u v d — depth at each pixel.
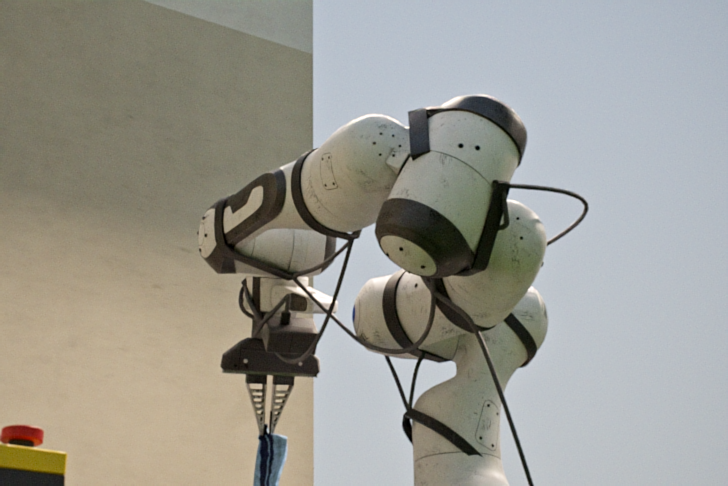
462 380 1.655
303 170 1.569
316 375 1.887
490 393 1.661
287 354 1.866
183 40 3.243
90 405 2.777
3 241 2.801
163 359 2.907
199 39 3.271
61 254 2.863
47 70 3.006
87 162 2.978
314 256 1.761
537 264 1.482
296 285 1.848
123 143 3.047
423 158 1.422
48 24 3.050
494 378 1.475
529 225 1.474
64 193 2.919
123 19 3.169
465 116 1.444
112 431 2.783
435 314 1.619
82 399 2.772
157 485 2.795
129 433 2.802
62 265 2.855
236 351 1.850
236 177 3.185
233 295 3.063
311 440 3.039
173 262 3.007
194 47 3.254
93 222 2.933
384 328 1.677
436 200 1.391
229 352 1.850
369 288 1.703
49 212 2.883
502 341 1.684
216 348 2.989
